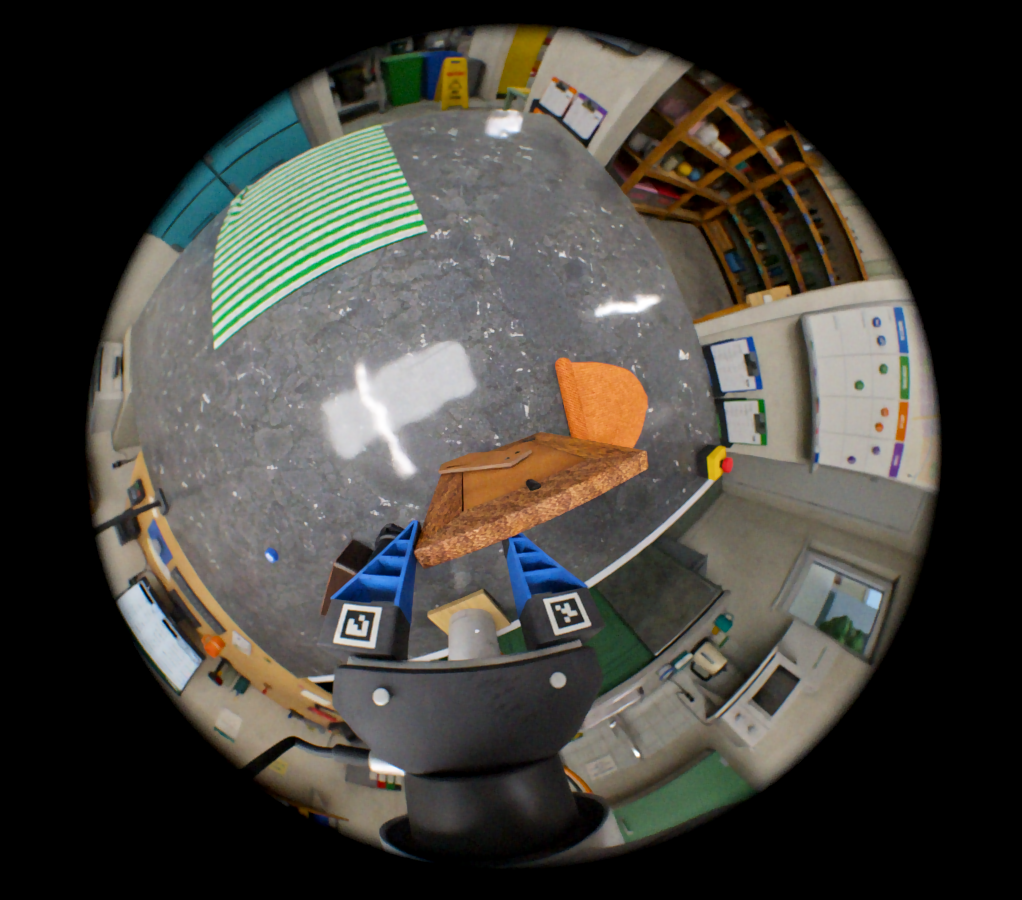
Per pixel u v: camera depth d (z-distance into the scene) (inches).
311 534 10.84
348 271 9.23
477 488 7.16
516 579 4.20
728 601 29.08
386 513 12.02
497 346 12.29
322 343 9.66
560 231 11.93
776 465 47.22
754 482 58.23
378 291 10.04
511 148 9.43
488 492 6.49
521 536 5.19
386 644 2.24
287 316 8.60
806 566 28.72
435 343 11.42
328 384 10.17
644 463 5.43
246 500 9.16
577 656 2.34
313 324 9.27
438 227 10.06
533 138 9.44
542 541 14.83
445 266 10.74
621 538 16.77
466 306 11.49
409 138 7.11
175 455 6.17
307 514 10.66
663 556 48.33
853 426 8.74
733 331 22.09
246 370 8.21
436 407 11.97
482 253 11.09
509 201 10.68
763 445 24.55
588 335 13.54
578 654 2.37
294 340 9.06
